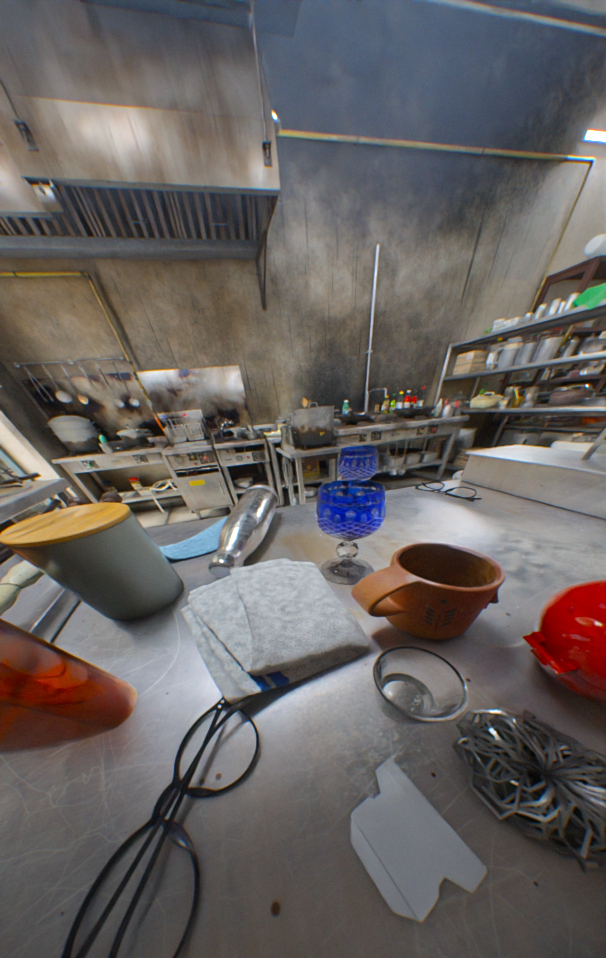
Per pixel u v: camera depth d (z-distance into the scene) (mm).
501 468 504
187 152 1077
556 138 1689
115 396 2019
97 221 1410
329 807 135
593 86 1581
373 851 120
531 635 171
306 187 1580
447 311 2213
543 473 439
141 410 2163
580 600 150
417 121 1513
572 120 1653
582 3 1373
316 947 101
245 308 1889
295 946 101
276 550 385
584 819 109
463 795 135
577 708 167
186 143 1062
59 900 116
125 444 2085
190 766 145
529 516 416
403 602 205
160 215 1437
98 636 258
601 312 1716
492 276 2119
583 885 108
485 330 2177
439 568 247
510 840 121
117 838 132
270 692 193
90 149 1021
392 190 1672
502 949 97
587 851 106
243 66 1021
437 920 104
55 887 119
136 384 2036
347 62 1337
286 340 2079
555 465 416
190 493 2139
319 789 142
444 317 2238
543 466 436
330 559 351
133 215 1495
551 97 1571
